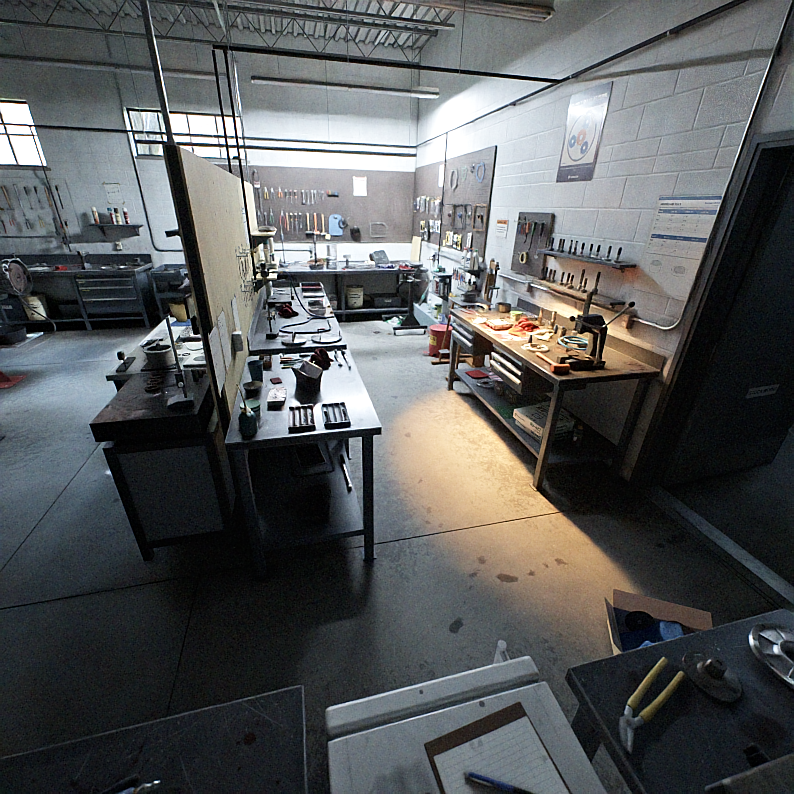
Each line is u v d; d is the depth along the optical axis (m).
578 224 3.163
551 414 2.544
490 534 2.412
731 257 2.145
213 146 4.706
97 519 2.466
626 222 2.712
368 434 1.842
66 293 6.505
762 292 2.252
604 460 3.112
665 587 2.094
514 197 4.016
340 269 6.379
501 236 4.317
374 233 7.212
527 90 3.654
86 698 1.579
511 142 3.982
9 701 1.565
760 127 1.907
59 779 0.700
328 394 2.142
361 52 5.448
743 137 1.962
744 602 2.022
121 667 1.686
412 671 1.693
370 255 7.126
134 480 1.954
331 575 2.124
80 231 6.186
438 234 6.103
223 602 1.969
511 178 4.039
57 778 0.701
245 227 3.267
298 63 5.921
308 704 1.574
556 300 3.513
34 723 1.501
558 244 3.420
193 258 1.562
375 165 6.754
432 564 2.202
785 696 0.842
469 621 1.902
